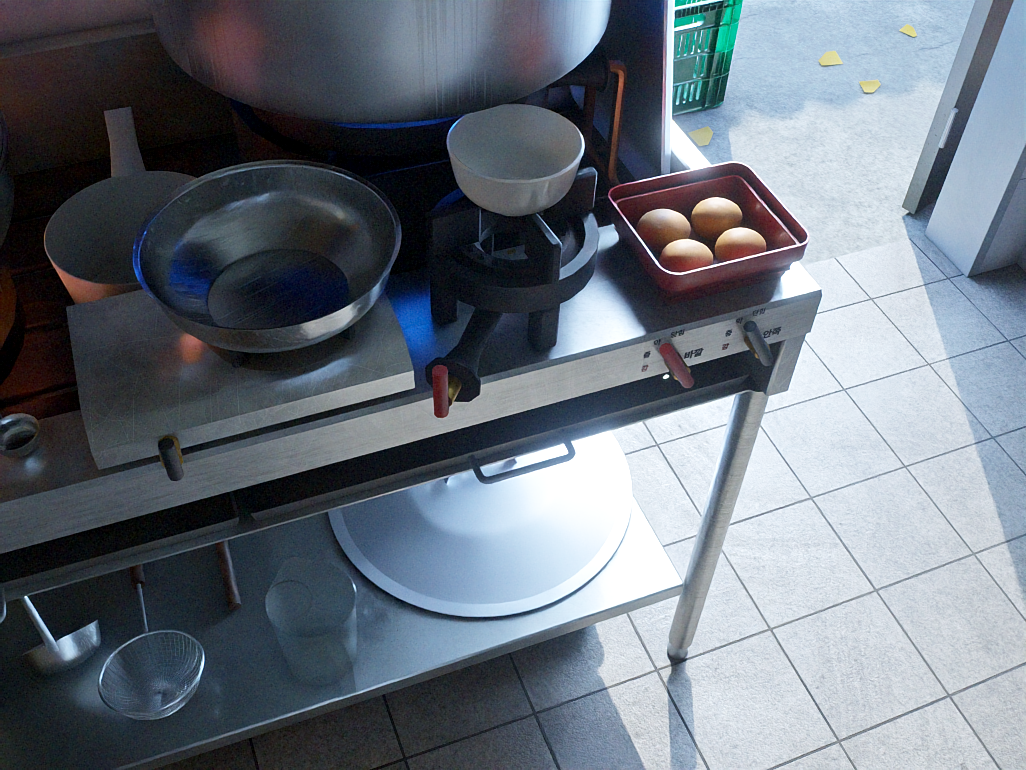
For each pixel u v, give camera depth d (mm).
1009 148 2035
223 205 948
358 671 1370
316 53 826
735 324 1039
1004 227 2168
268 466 933
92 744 1290
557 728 1535
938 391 2015
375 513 1516
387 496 1529
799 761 1509
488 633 1414
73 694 1334
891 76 2799
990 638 1652
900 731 1543
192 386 880
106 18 1200
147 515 1026
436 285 969
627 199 1077
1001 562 1751
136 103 1252
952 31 2983
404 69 838
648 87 1192
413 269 1101
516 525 1491
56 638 1376
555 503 1523
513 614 1435
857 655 1628
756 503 1823
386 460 1081
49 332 1072
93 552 995
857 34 2948
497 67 866
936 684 1596
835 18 3007
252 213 960
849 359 2067
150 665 1366
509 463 1561
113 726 1307
